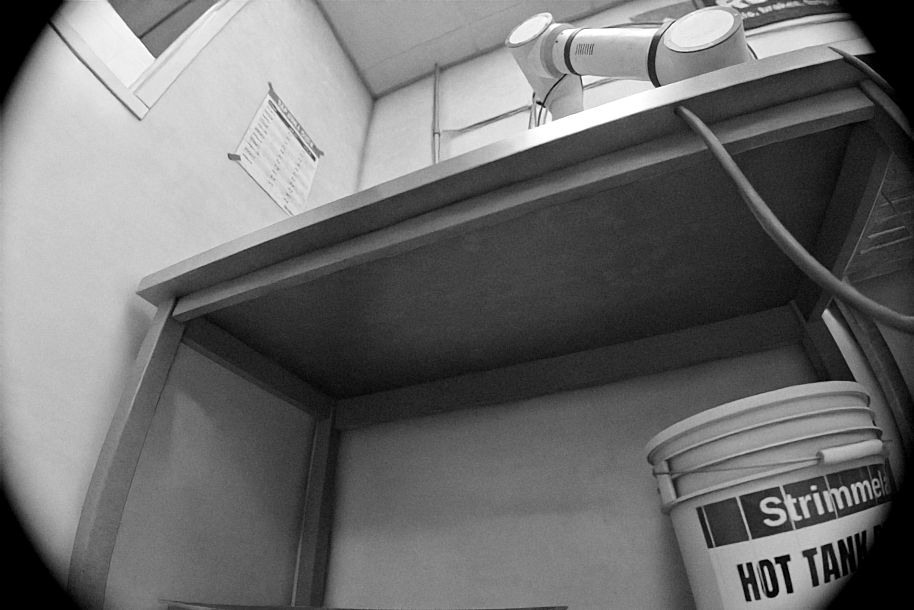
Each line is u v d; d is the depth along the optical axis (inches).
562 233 25.97
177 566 27.86
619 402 36.12
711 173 22.33
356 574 36.10
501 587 31.41
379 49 83.10
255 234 26.88
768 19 56.84
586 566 30.08
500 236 26.05
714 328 34.47
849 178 21.14
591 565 29.99
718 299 32.07
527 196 21.82
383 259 27.51
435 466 39.27
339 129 72.01
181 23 182.19
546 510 33.49
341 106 75.01
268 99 53.85
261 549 35.49
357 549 37.43
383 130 81.35
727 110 19.22
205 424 34.04
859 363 29.71
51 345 24.14
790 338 31.45
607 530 30.95
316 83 67.97
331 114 70.50
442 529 35.73
